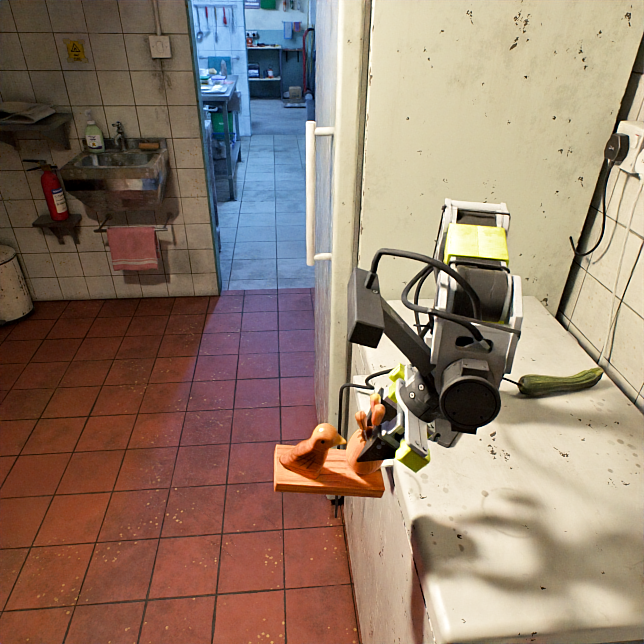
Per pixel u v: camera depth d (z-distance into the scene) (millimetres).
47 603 1434
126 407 2135
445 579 642
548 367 1024
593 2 964
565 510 732
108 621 1395
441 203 1157
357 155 1086
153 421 2065
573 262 1323
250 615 1413
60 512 1691
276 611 1423
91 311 2797
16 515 1679
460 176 1126
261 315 2782
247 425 2052
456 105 1044
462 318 480
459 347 512
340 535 1630
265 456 1912
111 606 1429
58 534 1621
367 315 481
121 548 1582
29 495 1748
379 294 529
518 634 593
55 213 2513
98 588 1473
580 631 600
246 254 3461
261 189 4689
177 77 2334
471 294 481
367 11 950
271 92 9458
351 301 520
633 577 647
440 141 1081
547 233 1223
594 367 1026
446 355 510
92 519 1670
